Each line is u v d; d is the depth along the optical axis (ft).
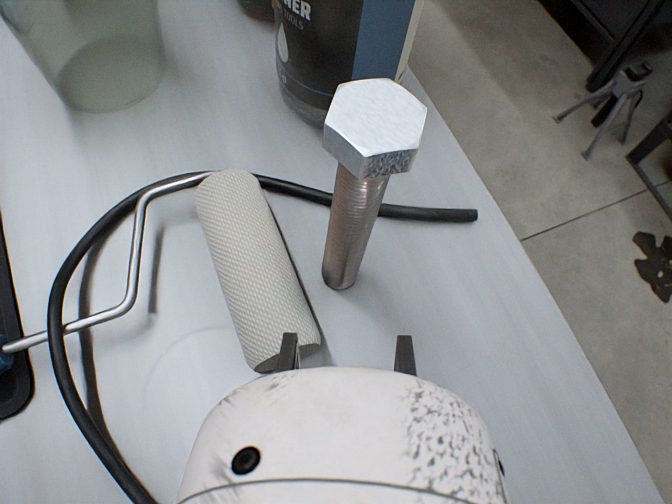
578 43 5.229
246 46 1.113
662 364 3.600
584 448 0.771
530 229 4.047
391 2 0.726
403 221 0.936
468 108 4.596
